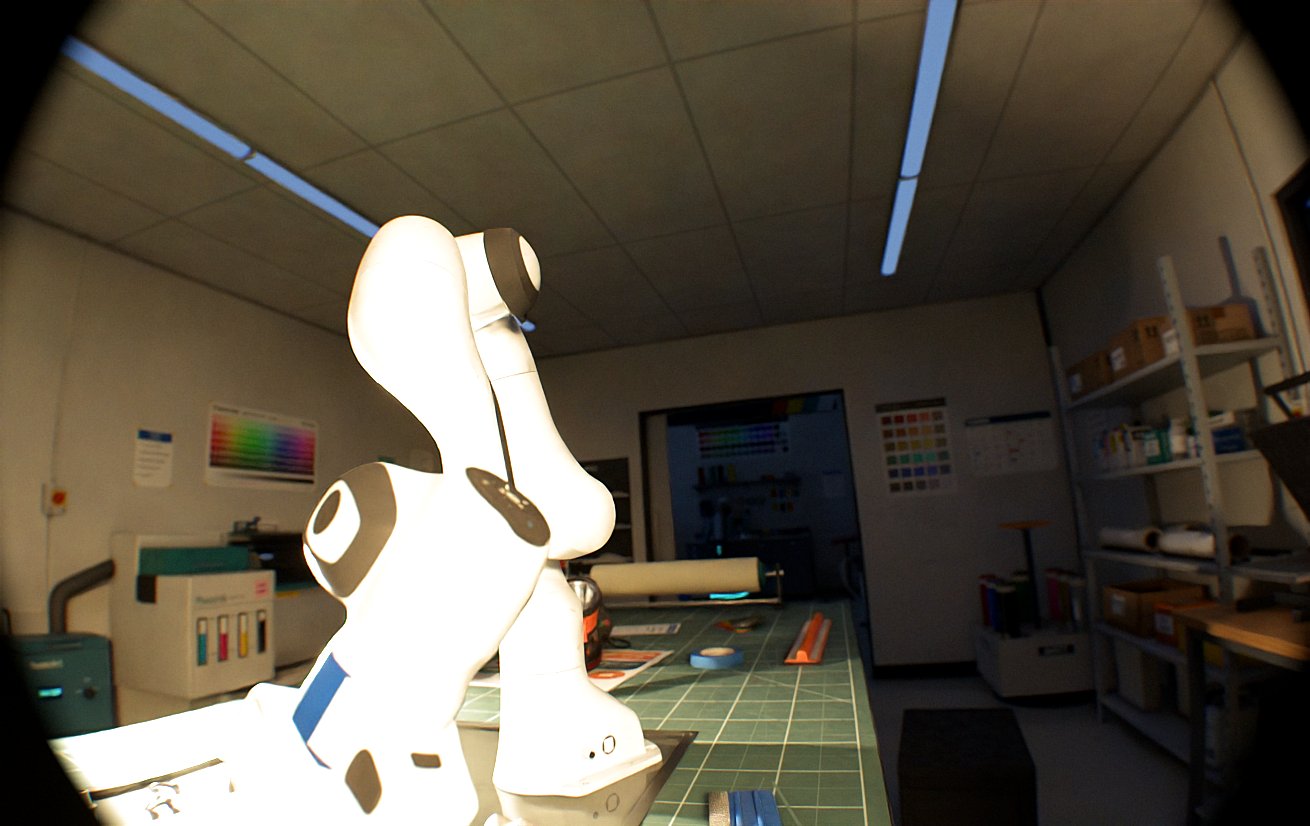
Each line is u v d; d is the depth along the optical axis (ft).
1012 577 12.279
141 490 9.157
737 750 2.641
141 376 9.365
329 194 8.302
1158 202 8.440
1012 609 10.873
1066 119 7.543
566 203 9.190
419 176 8.167
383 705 1.033
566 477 2.461
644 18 5.767
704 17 5.797
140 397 9.315
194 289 10.504
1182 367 6.356
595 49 6.141
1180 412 8.599
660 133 7.648
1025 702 10.650
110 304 8.900
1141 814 6.076
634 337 16.078
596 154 8.005
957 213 10.193
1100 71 6.566
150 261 9.626
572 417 16.824
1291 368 5.886
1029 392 13.790
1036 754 8.449
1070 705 10.230
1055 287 13.071
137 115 6.130
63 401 8.025
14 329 7.291
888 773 8.555
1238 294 6.844
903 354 14.726
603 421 16.553
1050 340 13.753
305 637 9.651
